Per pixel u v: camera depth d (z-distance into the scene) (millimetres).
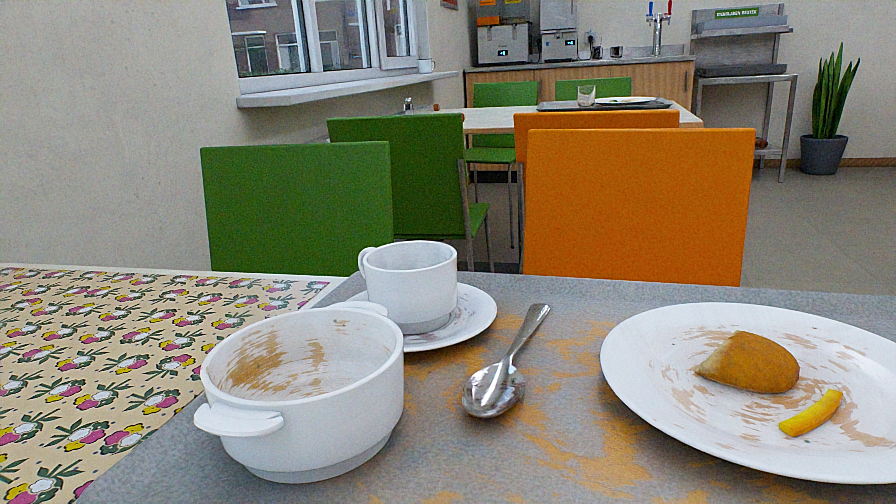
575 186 1076
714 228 987
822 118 4087
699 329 441
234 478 323
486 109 2606
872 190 3684
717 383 374
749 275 2462
